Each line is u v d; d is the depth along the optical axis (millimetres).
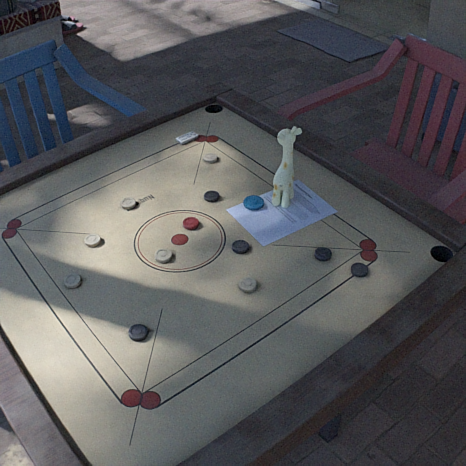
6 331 896
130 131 1330
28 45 3066
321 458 1426
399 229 1072
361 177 1168
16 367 818
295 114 1522
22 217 1121
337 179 1195
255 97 2902
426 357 1662
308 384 795
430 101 2385
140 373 837
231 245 1048
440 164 1628
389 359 848
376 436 1467
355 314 917
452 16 2975
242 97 1434
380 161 1700
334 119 2727
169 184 1192
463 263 970
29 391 786
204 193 1166
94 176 1221
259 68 3168
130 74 3154
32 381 822
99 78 3133
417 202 1103
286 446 756
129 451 736
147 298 953
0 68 1525
